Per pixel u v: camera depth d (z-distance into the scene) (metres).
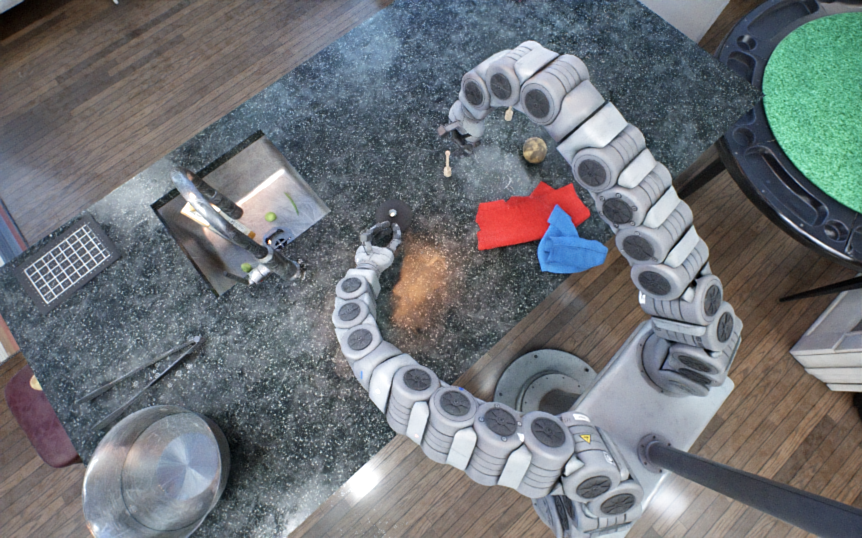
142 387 0.933
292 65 2.316
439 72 1.171
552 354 1.783
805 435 1.714
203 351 0.954
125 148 2.178
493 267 1.000
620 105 1.128
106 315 0.983
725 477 0.656
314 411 0.911
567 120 0.579
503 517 1.646
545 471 0.560
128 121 2.227
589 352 1.828
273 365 0.942
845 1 1.467
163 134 2.199
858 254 1.163
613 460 0.586
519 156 1.088
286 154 1.103
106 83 2.303
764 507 0.574
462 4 1.243
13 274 1.017
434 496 1.673
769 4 1.430
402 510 1.660
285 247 1.025
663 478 0.906
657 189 0.595
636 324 1.860
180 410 0.845
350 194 1.065
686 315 0.658
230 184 1.209
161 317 0.979
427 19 1.228
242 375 0.937
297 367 0.940
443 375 0.929
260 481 0.872
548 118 0.599
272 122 1.133
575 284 1.919
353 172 1.083
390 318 0.969
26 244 2.022
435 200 1.055
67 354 0.958
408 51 1.195
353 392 0.921
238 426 0.905
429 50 1.195
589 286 1.915
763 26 1.441
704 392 0.832
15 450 1.752
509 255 1.008
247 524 0.849
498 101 0.655
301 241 1.029
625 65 1.167
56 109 2.258
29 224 2.059
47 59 2.360
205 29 2.403
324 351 0.949
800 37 1.378
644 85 1.146
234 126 1.131
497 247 1.015
